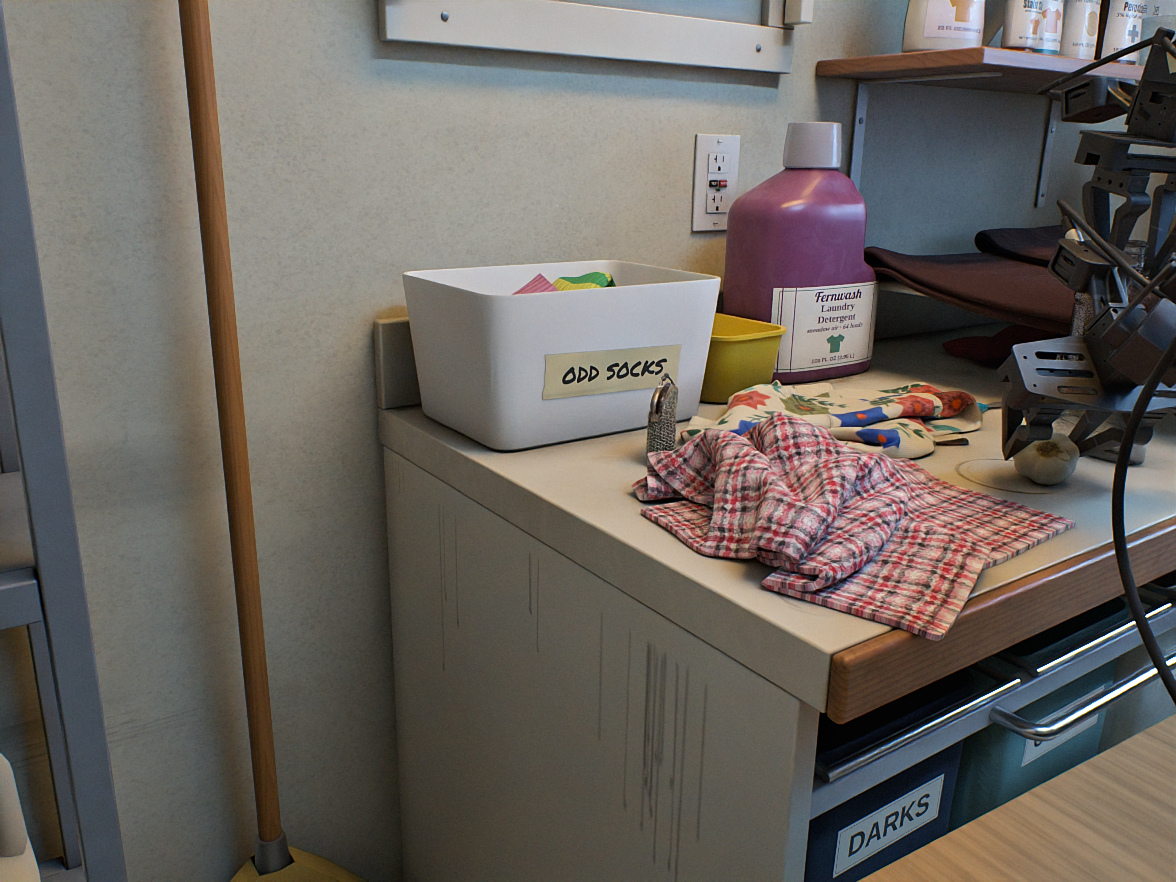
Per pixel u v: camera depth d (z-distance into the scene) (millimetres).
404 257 967
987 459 845
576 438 875
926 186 1404
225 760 987
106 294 821
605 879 742
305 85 873
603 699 705
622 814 707
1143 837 547
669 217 1147
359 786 1089
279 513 957
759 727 566
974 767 808
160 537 896
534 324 808
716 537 631
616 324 858
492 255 1024
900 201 1379
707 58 1099
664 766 653
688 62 1085
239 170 858
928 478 766
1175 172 777
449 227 988
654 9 1058
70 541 585
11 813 715
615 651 683
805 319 1090
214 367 840
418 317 904
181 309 858
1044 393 685
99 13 769
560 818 788
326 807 1071
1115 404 690
